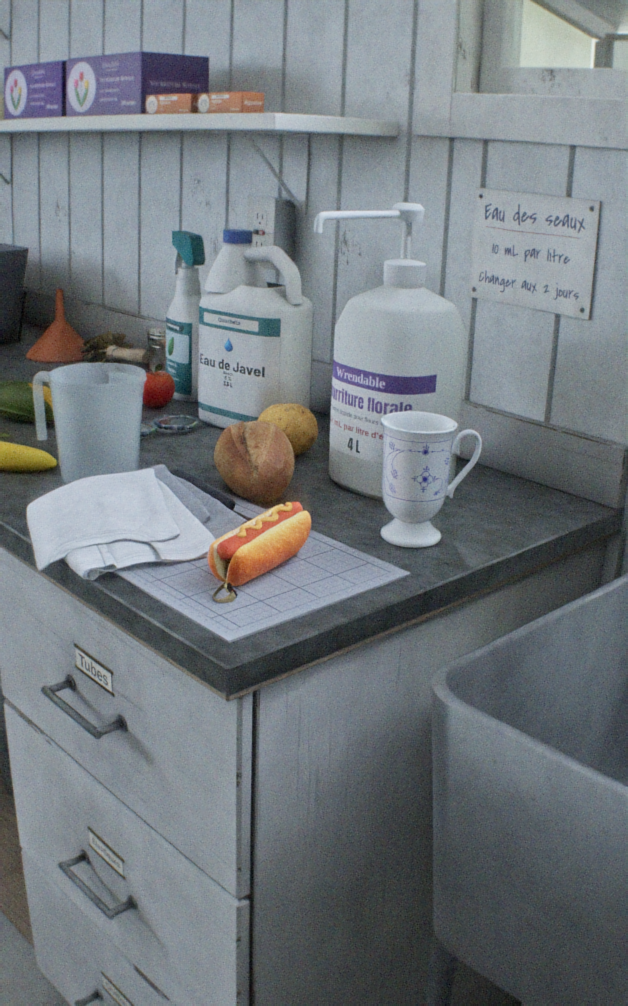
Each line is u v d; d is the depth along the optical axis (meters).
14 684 1.300
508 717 0.953
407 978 1.284
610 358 1.253
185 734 0.994
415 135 1.406
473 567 1.079
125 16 1.855
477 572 1.079
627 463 1.250
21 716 1.310
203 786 0.991
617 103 1.155
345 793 1.060
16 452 1.295
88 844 1.237
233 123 1.330
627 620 1.083
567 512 1.251
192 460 1.388
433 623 1.082
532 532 1.182
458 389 1.260
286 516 1.069
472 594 1.086
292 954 1.082
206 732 0.964
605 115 1.171
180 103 1.444
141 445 1.445
